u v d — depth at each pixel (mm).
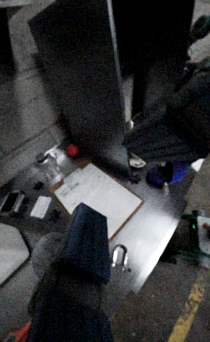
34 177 549
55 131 553
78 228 53
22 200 450
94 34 196
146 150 60
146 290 843
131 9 336
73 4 181
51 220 404
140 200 402
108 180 473
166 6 352
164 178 405
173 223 387
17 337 224
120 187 445
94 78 264
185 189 405
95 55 223
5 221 426
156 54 468
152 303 790
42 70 394
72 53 256
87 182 482
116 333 717
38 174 558
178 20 358
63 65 301
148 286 857
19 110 404
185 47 394
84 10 178
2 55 303
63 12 202
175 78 481
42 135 515
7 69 326
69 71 302
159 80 529
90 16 179
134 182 453
